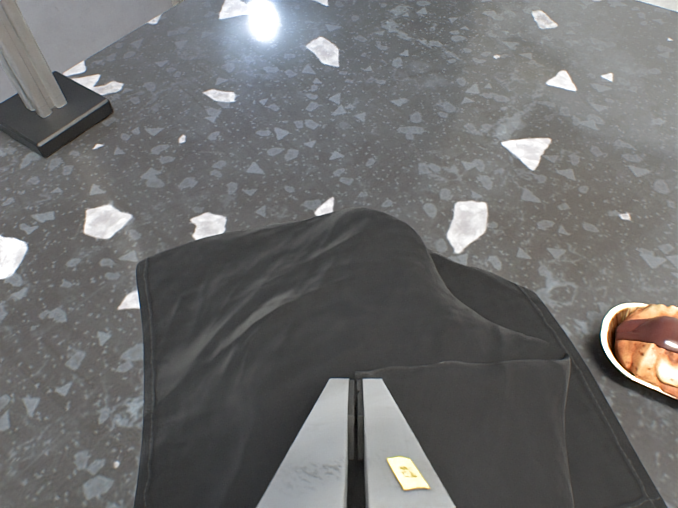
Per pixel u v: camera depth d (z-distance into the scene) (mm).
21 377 261
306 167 348
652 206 326
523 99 389
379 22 453
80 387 258
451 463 198
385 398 169
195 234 315
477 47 430
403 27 448
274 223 320
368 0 475
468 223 319
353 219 261
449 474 197
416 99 390
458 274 288
